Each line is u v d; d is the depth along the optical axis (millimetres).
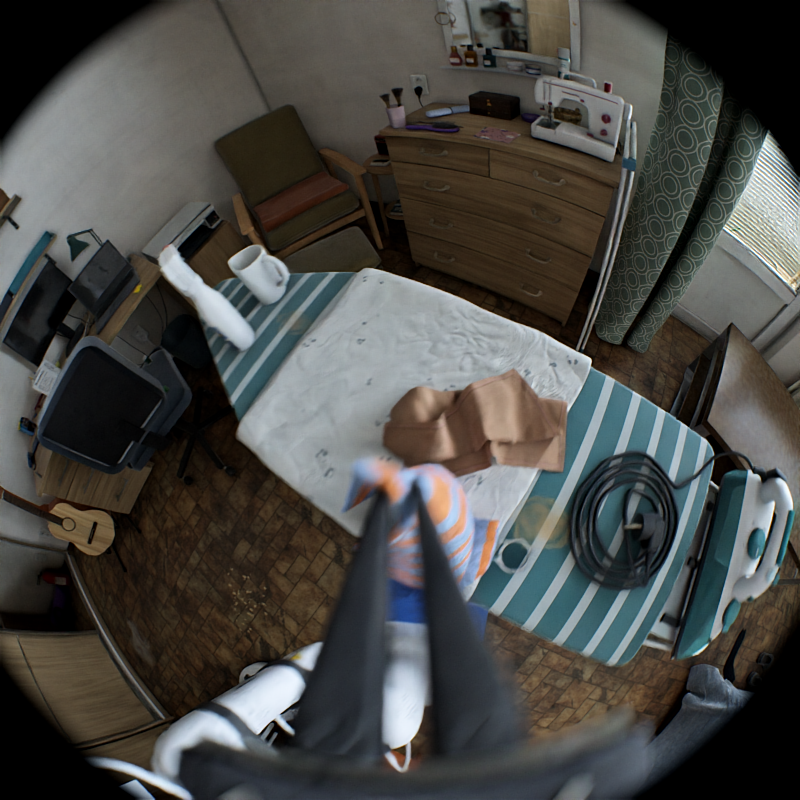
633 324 1315
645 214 683
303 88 1201
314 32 775
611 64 422
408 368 451
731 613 152
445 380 433
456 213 1173
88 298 1055
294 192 1559
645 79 383
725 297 917
